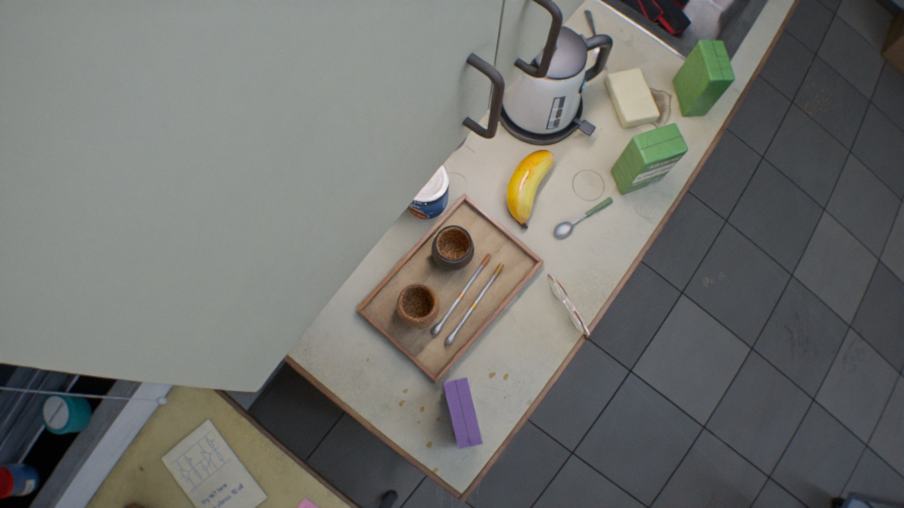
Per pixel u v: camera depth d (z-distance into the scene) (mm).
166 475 1195
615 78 1224
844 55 2345
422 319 1044
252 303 437
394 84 404
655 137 1047
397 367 1115
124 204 235
